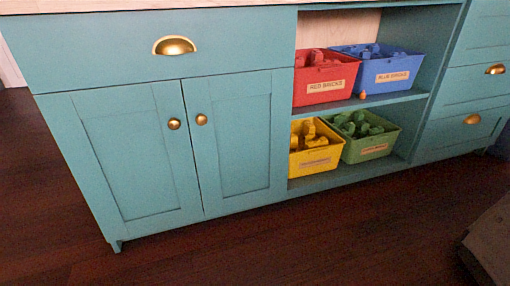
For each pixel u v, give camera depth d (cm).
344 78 88.1
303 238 91.5
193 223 98.4
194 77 65.0
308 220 98.7
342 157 115.1
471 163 128.2
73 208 106.9
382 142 111.8
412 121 107.8
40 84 55.0
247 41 64.4
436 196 108.5
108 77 58.5
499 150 130.6
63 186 119.5
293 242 90.2
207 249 88.5
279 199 107.2
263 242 90.4
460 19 84.2
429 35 94.1
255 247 88.7
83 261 85.5
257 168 87.5
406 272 79.8
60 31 51.6
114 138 66.7
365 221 97.6
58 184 120.8
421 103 102.3
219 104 71.3
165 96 64.7
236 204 91.8
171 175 77.9
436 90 96.4
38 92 55.7
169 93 64.7
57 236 94.6
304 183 102.8
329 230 94.3
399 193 110.6
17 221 101.4
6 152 146.9
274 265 82.8
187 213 86.5
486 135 123.0
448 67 91.2
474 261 74.7
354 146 106.6
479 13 83.4
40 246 91.0
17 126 176.3
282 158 87.7
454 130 112.7
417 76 101.8
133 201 78.2
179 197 82.1
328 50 103.0
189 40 59.8
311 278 78.8
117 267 83.3
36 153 145.3
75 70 55.8
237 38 63.2
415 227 94.7
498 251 66.1
